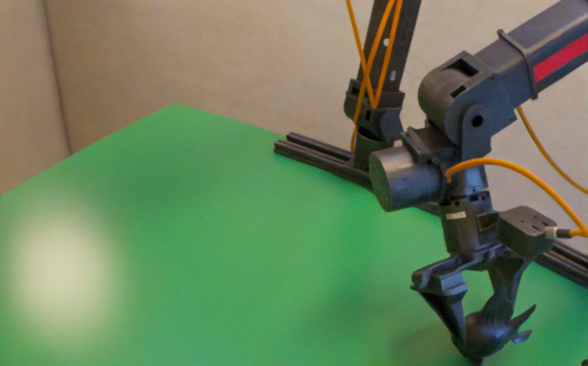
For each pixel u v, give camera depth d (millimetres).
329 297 654
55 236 748
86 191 826
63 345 609
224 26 1293
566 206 370
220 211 778
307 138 895
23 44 1677
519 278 537
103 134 1919
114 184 837
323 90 1249
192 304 649
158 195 810
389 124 721
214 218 766
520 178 1058
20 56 1697
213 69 1416
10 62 1679
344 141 1311
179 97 1567
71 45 1701
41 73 1811
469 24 909
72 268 699
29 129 1911
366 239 732
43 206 803
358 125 760
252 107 1424
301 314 635
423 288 515
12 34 1618
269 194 807
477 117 433
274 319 630
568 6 364
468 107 411
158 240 734
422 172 469
